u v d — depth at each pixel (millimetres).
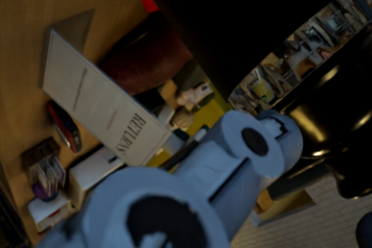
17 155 493
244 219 64
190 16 184
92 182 747
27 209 807
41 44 314
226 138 69
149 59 410
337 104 160
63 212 906
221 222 51
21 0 243
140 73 414
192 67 548
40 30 295
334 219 2892
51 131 517
